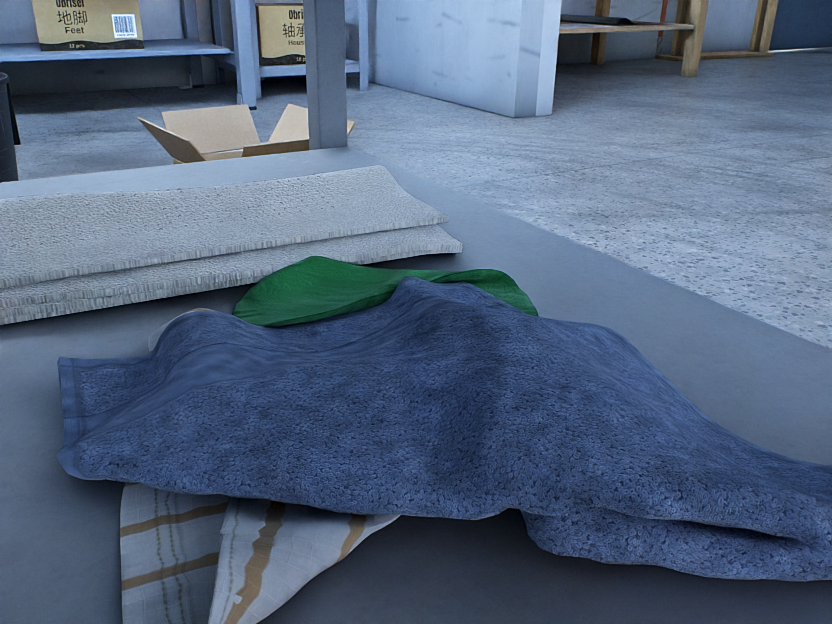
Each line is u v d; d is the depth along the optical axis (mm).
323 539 259
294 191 619
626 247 1198
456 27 2466
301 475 280
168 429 309
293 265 492
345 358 358
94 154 1786
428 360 333
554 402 288
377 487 276
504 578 261
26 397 370
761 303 994
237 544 246
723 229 1289
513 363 311
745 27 4369
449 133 2068
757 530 258
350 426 302
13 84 2639
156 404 326
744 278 1077
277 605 239
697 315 468
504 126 2174
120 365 388
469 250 576
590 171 1672
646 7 3945
